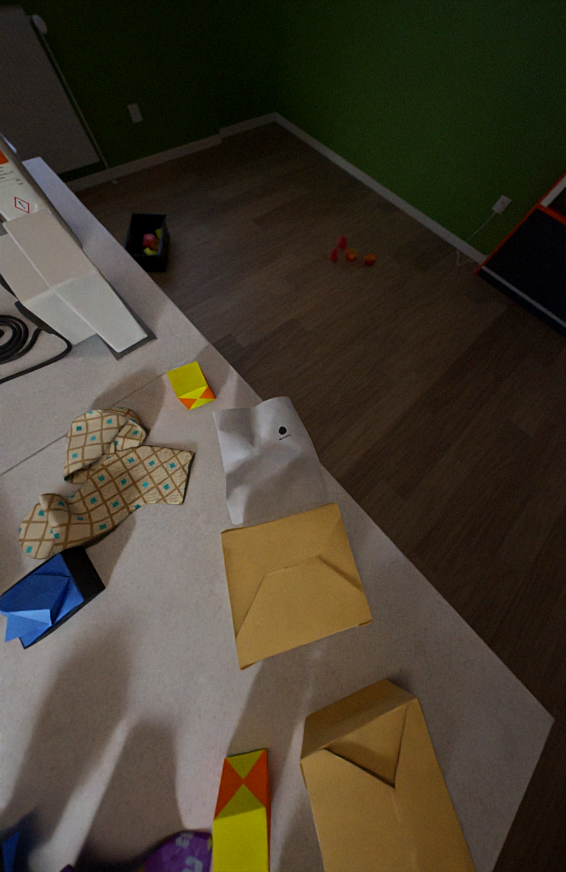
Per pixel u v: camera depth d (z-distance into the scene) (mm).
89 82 1587
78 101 1611
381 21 1598
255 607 260
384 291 1794
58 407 381
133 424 378
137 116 1831
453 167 1769
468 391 1542
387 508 1244
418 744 233
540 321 1821
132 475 351
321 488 367
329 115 2152
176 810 246
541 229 1524
